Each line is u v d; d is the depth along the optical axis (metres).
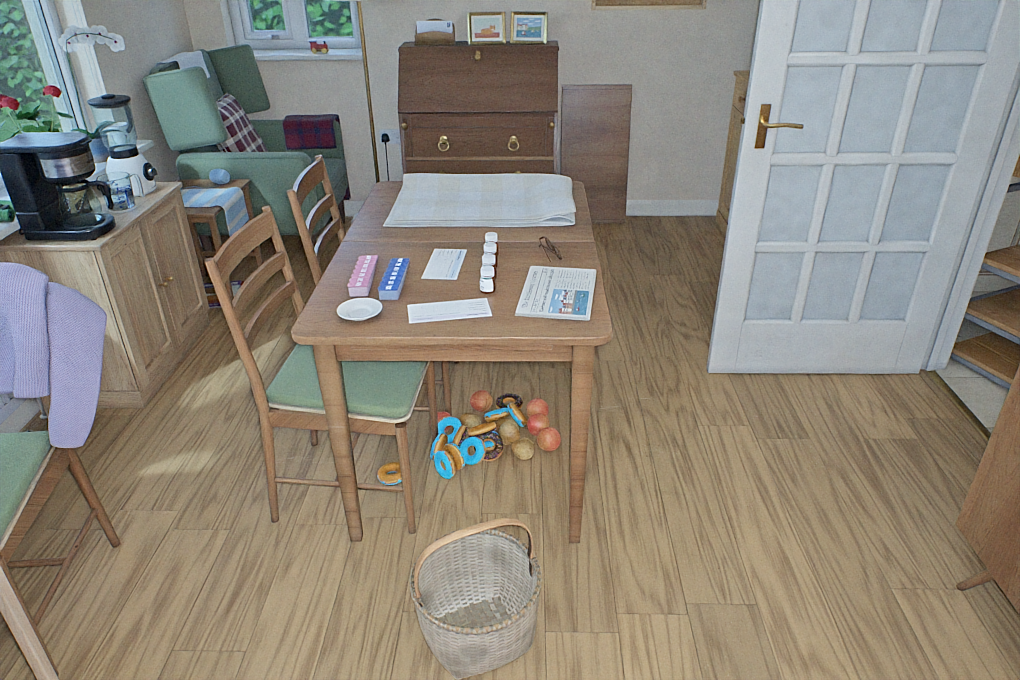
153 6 3.659
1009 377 2.812
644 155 4.349
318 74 4.154
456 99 3.789
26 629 1.575
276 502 2.231
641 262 3.926
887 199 2.583
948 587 2.024
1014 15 2.276
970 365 2.943
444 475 2.420
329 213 3.945
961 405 2.761
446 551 1.925
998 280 3.203
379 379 2.115
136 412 2.782
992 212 2.642
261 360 3.098
